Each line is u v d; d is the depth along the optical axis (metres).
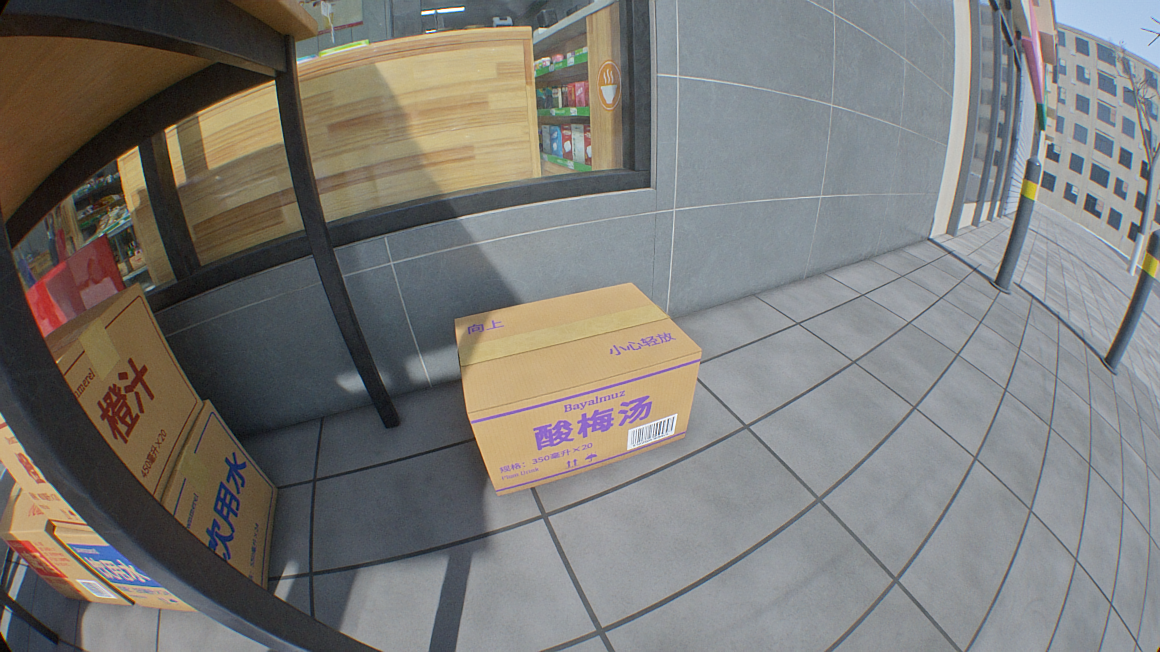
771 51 0.692
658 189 0.773
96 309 0.206
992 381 0.643
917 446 0.544
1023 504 0.339
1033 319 0.872
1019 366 0.664
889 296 1.059
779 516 0.490
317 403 0.677
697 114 0.715
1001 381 0.634
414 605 0.390
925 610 0.285
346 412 0.712
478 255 0.687
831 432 0.617
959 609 0.257
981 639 0.193
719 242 0.920
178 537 0.083
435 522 0.510
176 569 0.072
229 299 0.497
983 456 0.471
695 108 0.706
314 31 0.334
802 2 0.639
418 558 0.454
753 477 0.560
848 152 0.972
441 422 0.697
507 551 0.475
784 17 0.651
